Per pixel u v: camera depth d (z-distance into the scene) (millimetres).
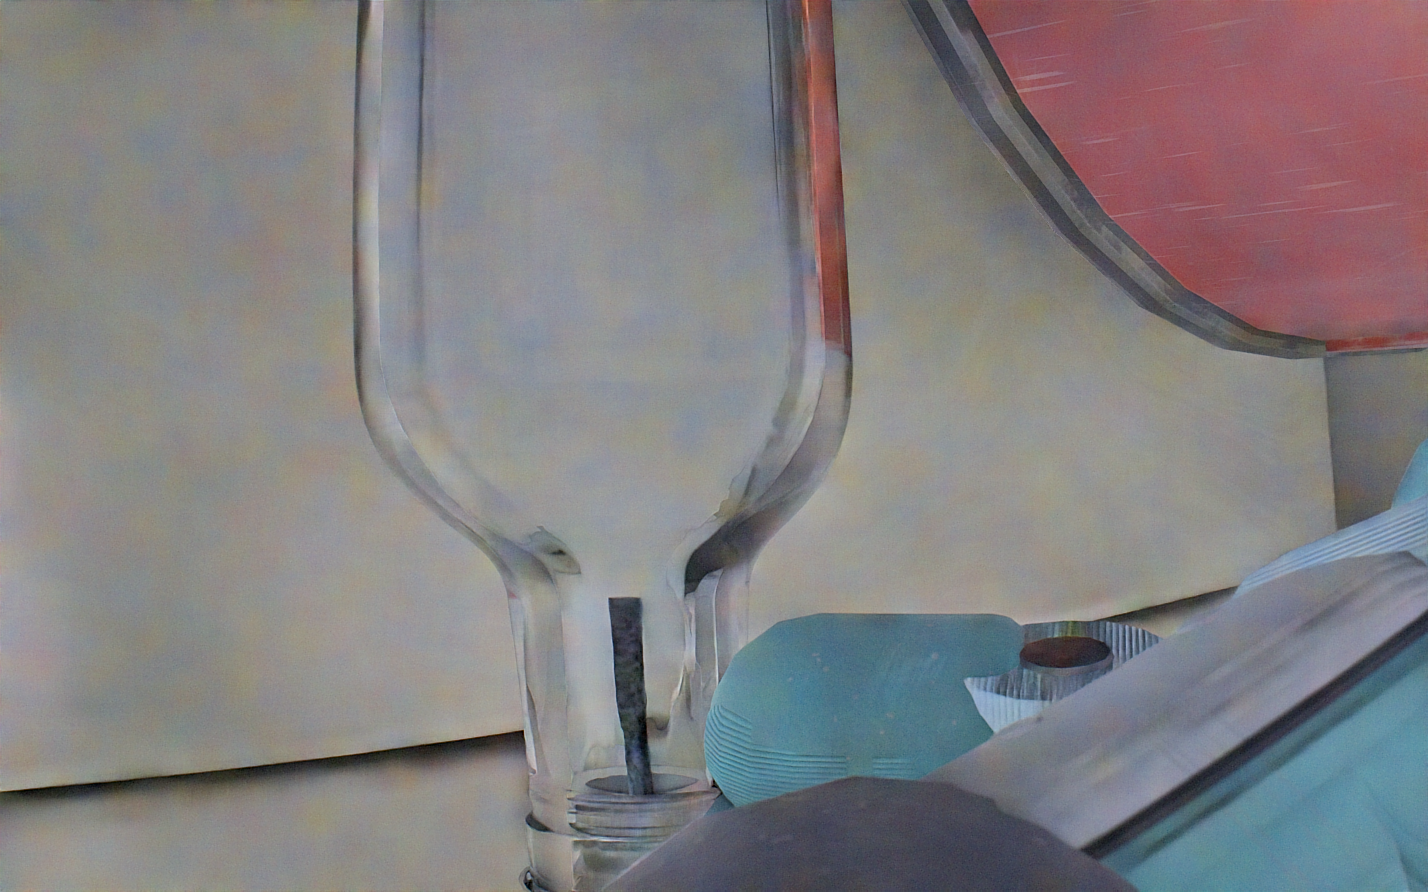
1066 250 458
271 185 287
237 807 249
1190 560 471
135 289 262
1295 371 538
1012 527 416
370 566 282
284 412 278
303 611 269
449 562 295
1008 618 110
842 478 376
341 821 262
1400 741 57
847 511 374
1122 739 55
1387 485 597
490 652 296
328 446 282
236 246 278
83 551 243
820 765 100
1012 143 325
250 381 274
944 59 319
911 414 398
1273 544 507
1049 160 329
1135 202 332
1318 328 379
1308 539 524
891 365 396
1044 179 330
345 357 290
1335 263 334
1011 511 417
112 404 254
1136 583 450
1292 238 330
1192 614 469
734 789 102
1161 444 473
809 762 100
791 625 109
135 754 238
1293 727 56
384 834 267
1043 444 433
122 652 242
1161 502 467
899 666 104
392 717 276
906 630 107
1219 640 62
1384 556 66
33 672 230
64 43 262
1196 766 54
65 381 248
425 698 282
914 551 387
